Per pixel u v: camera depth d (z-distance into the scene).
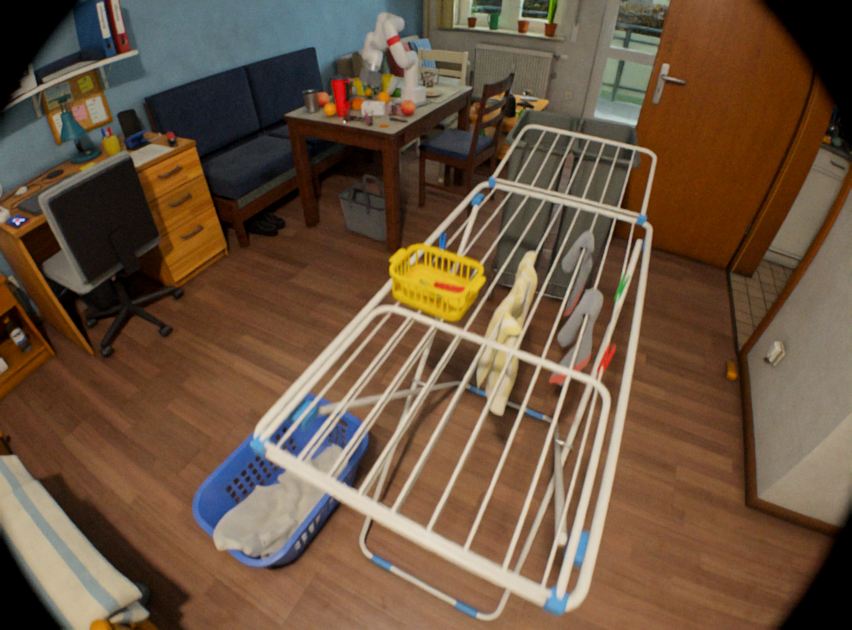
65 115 1.581
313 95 2.289
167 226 2.089
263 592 1.225
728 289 2.392
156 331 2.062
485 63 4.513
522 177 1.771
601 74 4.202
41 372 1.836
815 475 1.193
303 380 0.723
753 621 1.116
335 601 1.218
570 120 1.948
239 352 1.968
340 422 1.696
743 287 2.416
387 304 2.240
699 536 1.350
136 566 1.248
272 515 1.355
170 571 1.249
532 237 1.952
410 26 4.449
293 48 3.112
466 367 1.921
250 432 1.652
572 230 1.851
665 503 1.447
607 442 1.640
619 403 0.697
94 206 1.492
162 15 2.109
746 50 1.786
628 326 2.140
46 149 1.832
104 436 1.604
